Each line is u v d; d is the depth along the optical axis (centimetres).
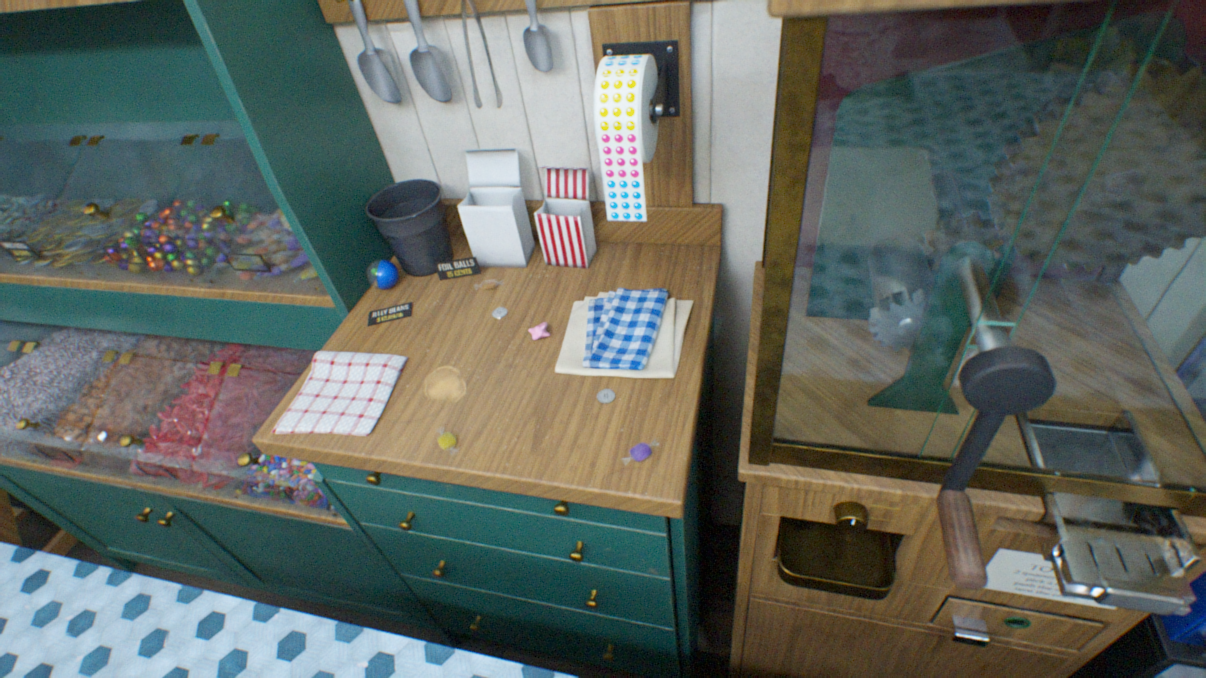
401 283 99.6
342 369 84.2
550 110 89.0
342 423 77.2
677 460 67.7
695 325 83.3
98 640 73.8
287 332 103.4
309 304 96.3
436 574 102.7
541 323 86.1
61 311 117.1
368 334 91.0
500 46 84.0
